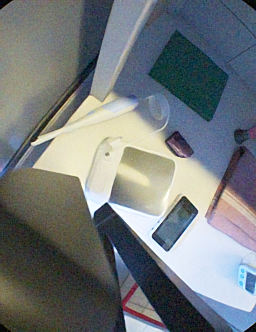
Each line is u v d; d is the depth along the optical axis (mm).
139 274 56
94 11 189
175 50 369
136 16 136
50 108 294
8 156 256
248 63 411
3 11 83
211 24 380
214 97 396
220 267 401
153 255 63
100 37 270
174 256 362
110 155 275
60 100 319
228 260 410
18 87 166
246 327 445
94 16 199
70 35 185
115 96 336
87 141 316
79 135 312
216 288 397
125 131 340
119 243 71
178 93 368
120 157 298
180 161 375
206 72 394
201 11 365
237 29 353
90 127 319
